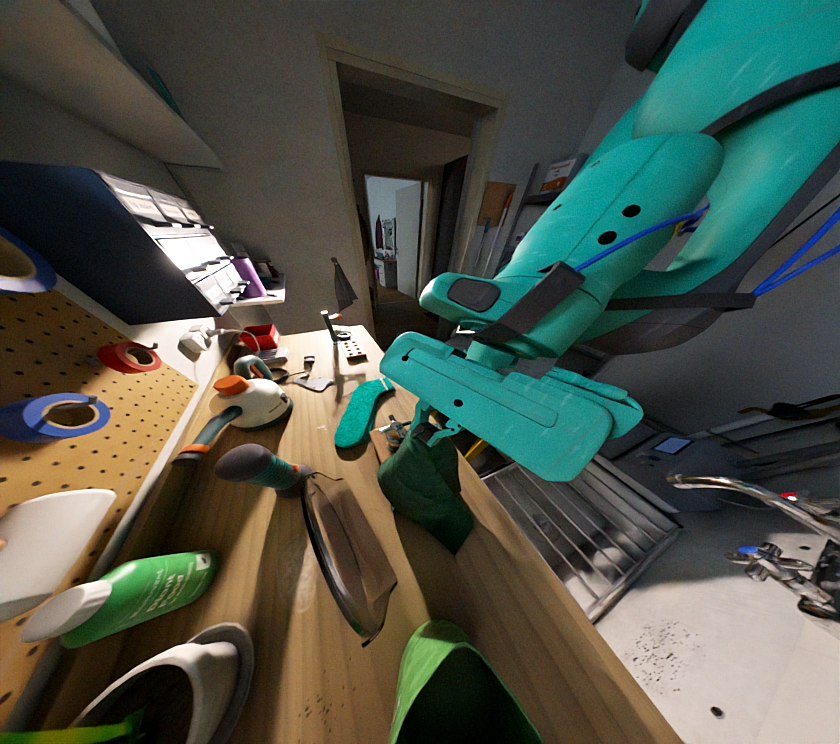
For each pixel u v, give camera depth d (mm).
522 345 138
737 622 270
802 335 623
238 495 339
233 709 186
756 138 137
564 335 126
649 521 489
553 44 946
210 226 482
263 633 224
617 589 405
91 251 292
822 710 178
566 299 117
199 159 701
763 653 232
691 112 148
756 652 235
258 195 961
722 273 147
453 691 195
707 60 133
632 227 107
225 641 216
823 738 166
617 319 172
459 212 1481
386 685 199
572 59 1006
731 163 152
